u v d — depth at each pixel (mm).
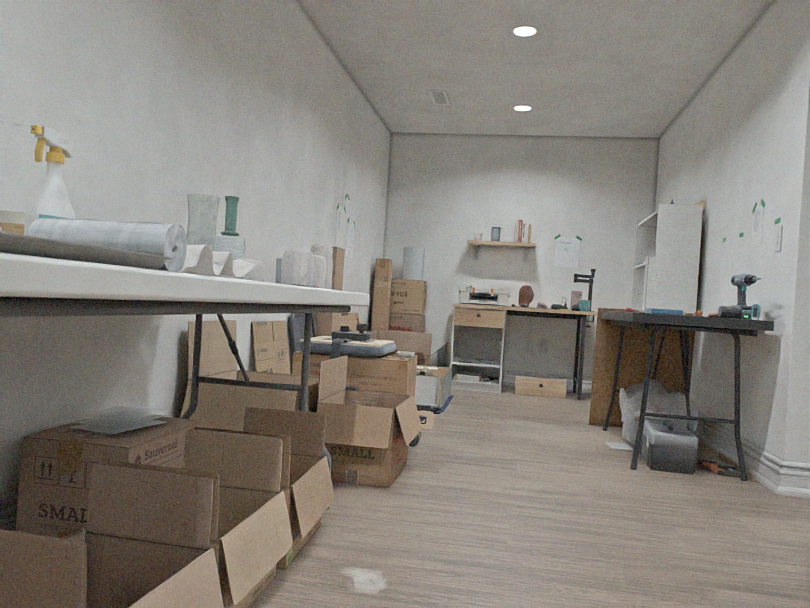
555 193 6143
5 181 1696
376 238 6073
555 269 6140
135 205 2271
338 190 4733
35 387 1851
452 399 5083
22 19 1717
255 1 3131
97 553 1322
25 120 1750
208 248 1256
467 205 6278
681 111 5182
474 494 2537
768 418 3045
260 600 1547
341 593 1611
